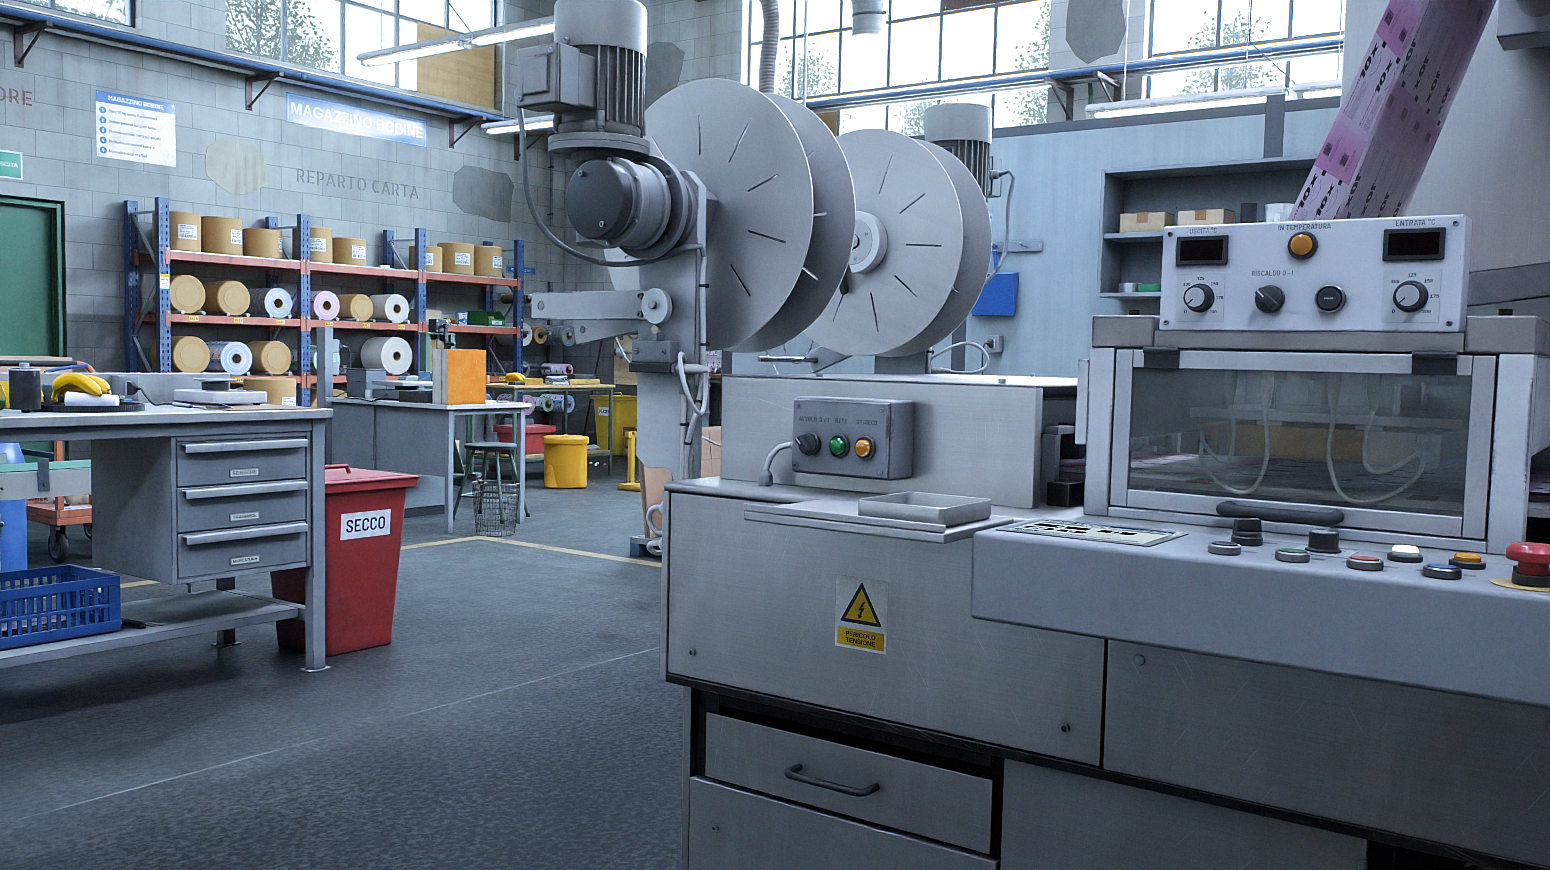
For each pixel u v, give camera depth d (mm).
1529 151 1883
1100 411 1440
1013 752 1427
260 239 10206
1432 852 1178
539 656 4333
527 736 3434
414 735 3420
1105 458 1439
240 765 3144
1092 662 1369
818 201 1847
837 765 1630
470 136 12445
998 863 1509
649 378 1812
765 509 1406
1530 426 1196
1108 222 5541
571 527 7506
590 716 3636
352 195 11382
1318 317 1298
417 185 11960
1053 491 1536
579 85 1641
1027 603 1224
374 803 2905
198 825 2748
